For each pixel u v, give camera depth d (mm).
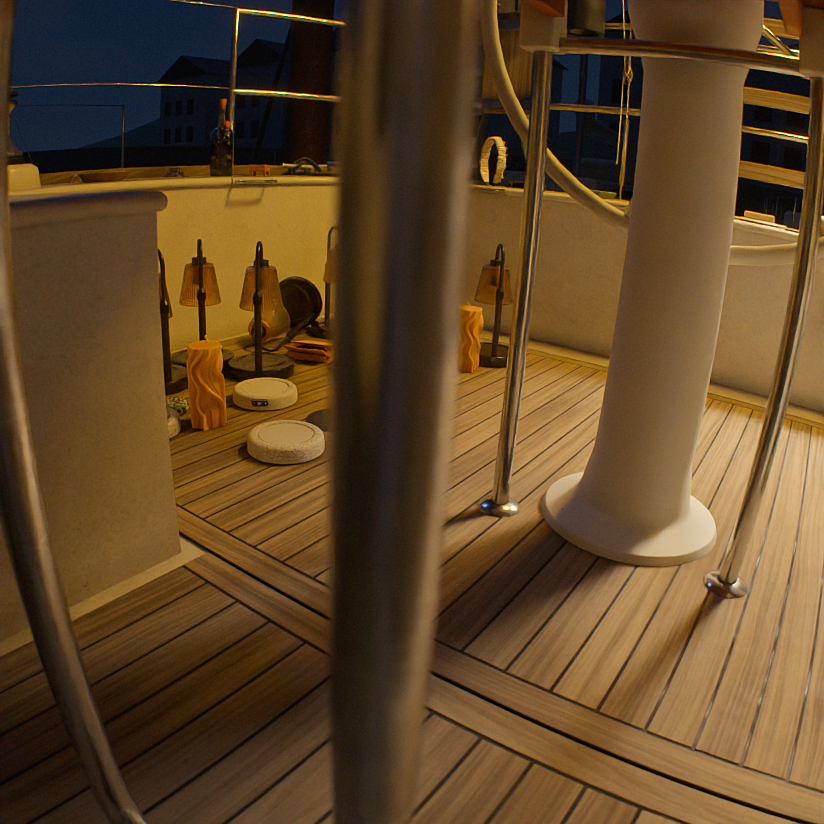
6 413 256
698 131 667
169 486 749
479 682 604
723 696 575
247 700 561
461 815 456
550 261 1800
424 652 144
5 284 241
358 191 104
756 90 1692
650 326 769
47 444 599
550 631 680
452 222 108
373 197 103
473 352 1538
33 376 568
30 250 530
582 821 447
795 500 990
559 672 619
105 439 658
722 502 979
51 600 296
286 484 969
